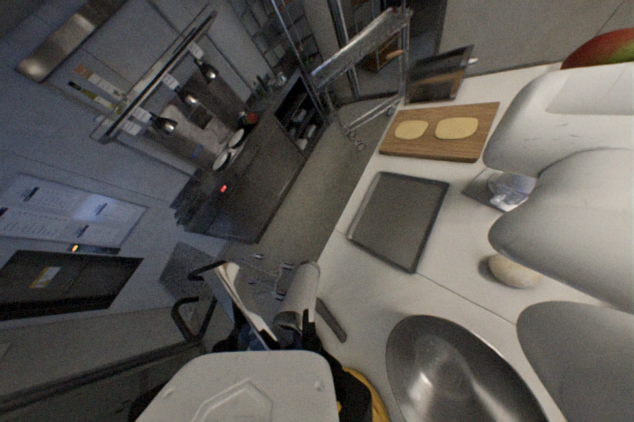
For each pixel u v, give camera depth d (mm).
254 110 1820
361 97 2273
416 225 512
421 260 452
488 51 1241
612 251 117
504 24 1096
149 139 1395
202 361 92
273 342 142
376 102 2060
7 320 1167
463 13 1142
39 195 1099
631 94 195
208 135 1720
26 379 1032
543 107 239
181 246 1278
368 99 2170
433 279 435
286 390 76
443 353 369
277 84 1668
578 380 77
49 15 949
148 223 1593
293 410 68
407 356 386
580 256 127
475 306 375
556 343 94
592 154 184
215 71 1313
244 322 132
